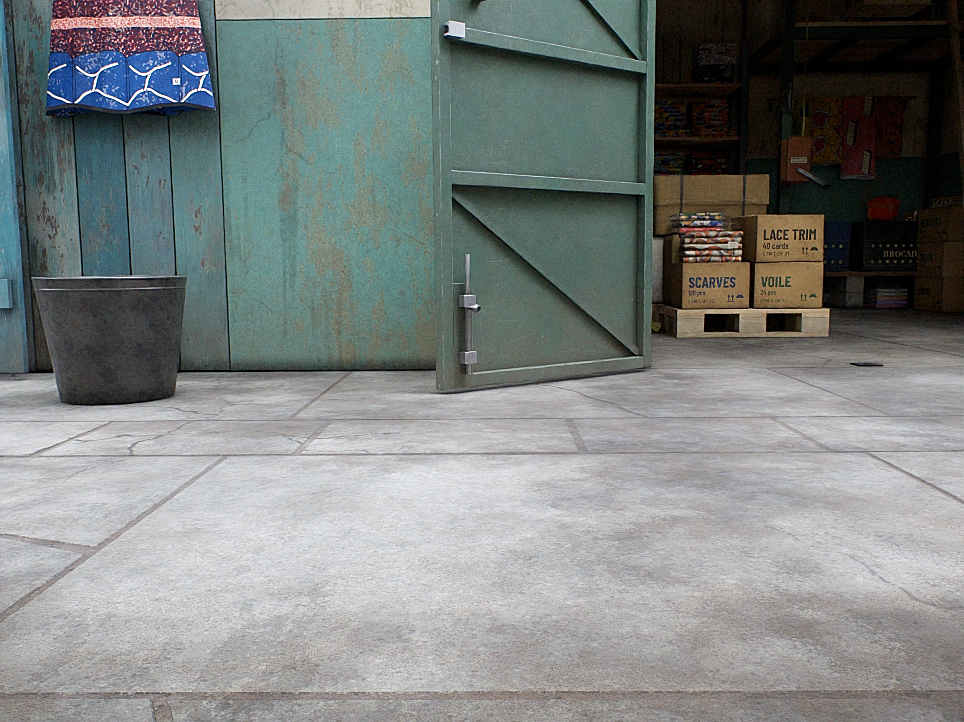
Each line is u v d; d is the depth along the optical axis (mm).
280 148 3201
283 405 2489
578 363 2987
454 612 998
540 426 2130
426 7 3137
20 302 3056
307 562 1171
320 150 3200
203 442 1974
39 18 3160
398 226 3229
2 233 3034
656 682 827
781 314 4910
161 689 822
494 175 2704
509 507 1427
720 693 808
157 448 1913
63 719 767
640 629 947
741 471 1658
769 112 7480
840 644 906
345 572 1131
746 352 3837
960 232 6552
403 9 3139
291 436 2035
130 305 2481
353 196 3218
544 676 841
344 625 965
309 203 3223
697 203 5175
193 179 3219
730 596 1038
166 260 3257
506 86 2744
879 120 7380
